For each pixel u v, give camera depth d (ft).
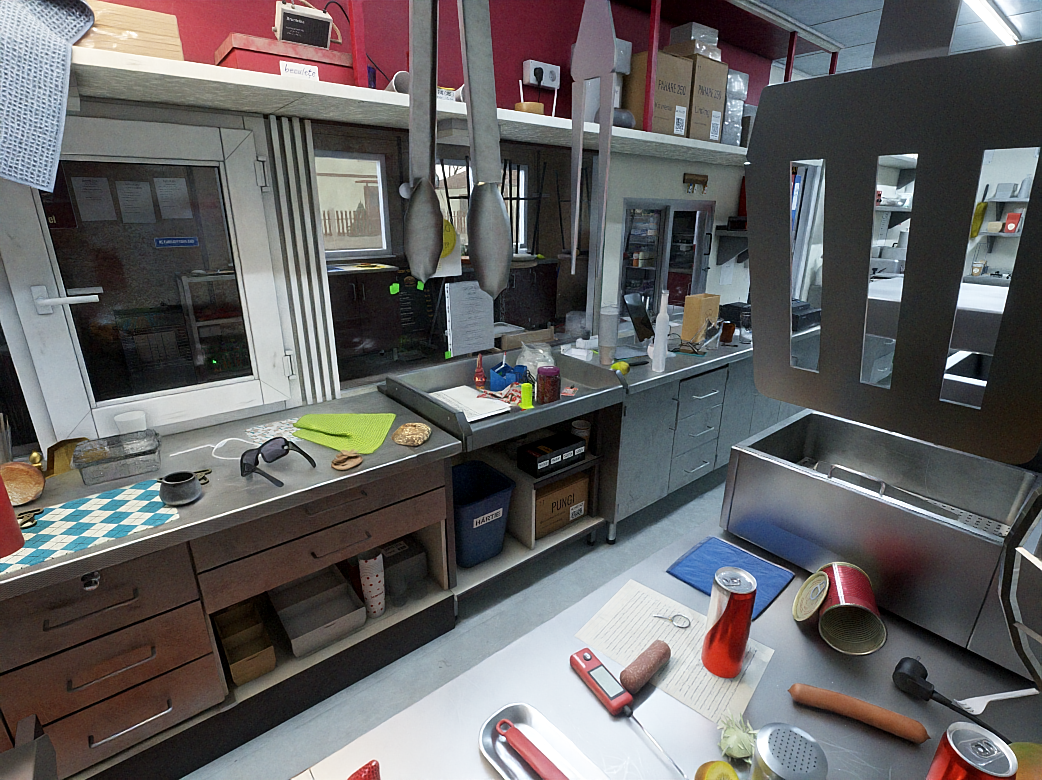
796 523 3.101
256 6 4.724
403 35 5.615
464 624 6.164
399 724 2.204
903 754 2.080
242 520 3.914
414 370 6.518
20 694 3.570
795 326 9.580
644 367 7.346
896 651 2.581
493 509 6.269
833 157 0.444
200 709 4.438
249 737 4.747
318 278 5.719
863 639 2.606
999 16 7.403
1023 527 0.443
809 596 2.807
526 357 7.103
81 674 3.785
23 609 3.463
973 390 3.364
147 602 3.954
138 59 3.377
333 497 4.735
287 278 5.515
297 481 4.289
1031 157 15.158
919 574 2.634
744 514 3.366
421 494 5.375
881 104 0.399
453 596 5.958
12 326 4.211
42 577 3.204
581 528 7.215
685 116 7.142
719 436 8.649
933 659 2.532
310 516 4.515
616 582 3.071
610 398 6.387
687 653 2.570
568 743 2.078
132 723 4.105
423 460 4.837
